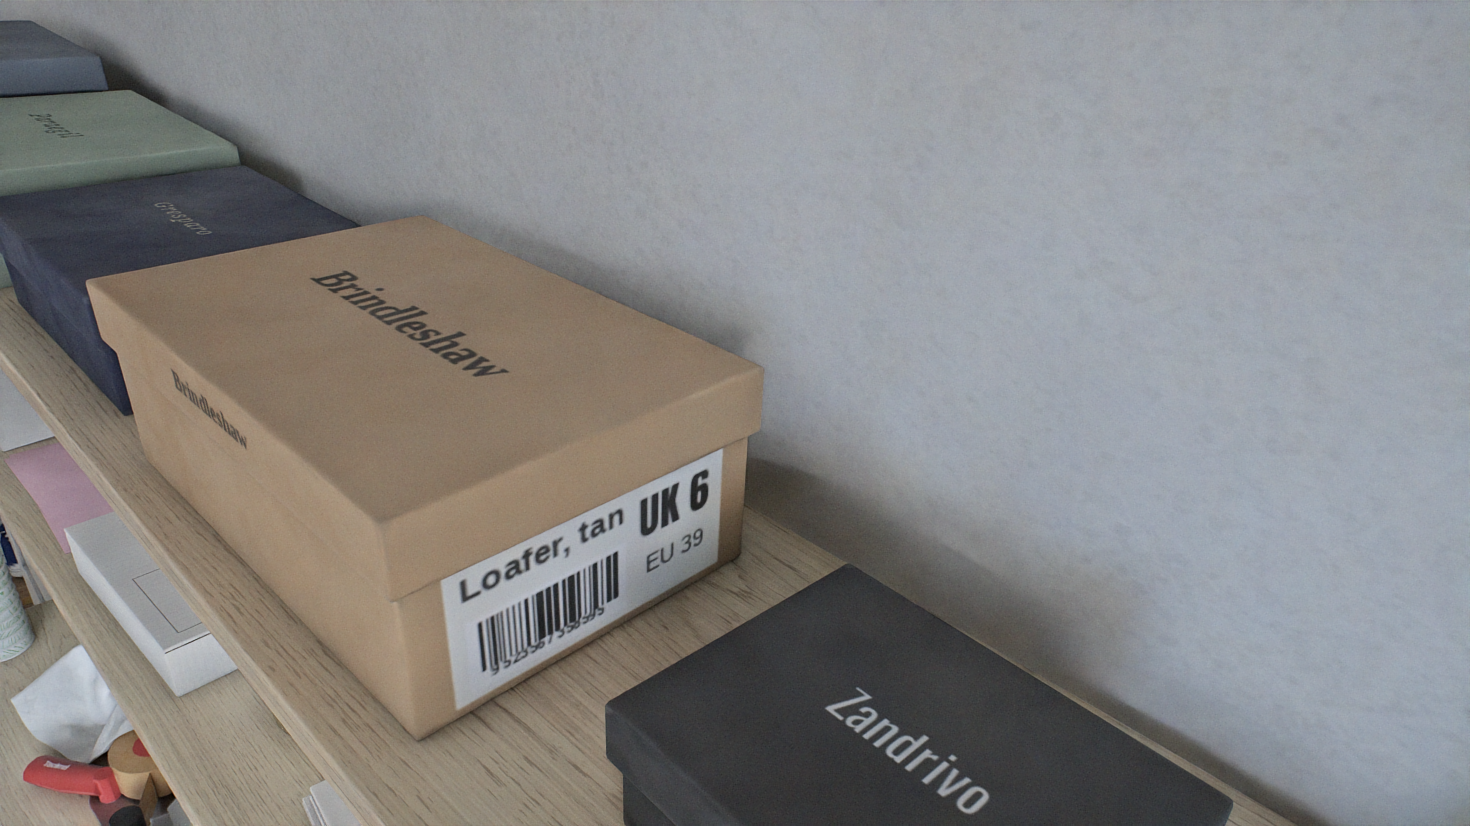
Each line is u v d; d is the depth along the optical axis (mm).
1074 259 398
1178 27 343
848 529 541
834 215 479
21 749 1337
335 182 862
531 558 408
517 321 503
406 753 394
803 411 537
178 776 761
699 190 540
